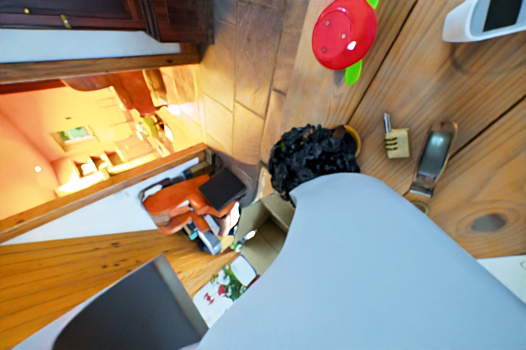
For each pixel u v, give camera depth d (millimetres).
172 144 3799
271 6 1055
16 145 3499
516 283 250
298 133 229
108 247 2076
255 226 574
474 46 187
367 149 310
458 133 224
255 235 606
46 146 4580
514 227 227
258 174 1967
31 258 1551
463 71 199
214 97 1903
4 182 2453
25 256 1537
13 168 2885
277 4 1025
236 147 2054
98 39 1221
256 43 1242
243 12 1203
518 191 211
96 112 4911
